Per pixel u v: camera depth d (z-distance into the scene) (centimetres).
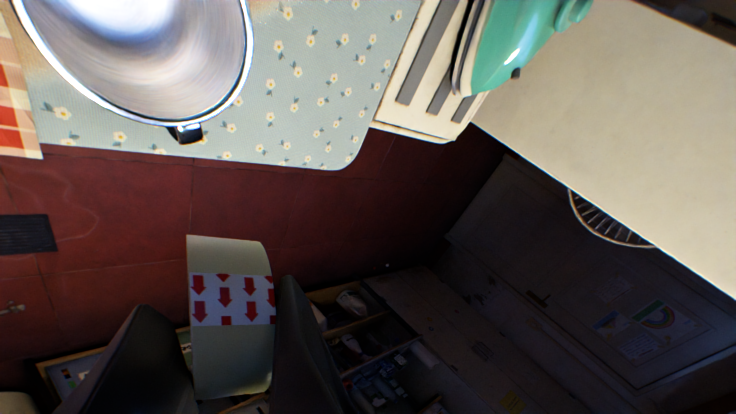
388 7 27.0
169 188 111.4
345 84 30.1
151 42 19.8
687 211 41.8
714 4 136.7
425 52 33.4
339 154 36.2
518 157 236.3
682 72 38.2
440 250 301.3
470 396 220.9
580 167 47.2
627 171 44.1
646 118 41.3
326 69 27.9
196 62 20.7
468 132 192.1
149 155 99.8
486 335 269.0
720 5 135.8
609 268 225.9
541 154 49.7
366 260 241.1
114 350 8.8
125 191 103.7
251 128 28.0
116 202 104.6
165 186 110.0
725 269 41.4
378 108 35.9
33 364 129.7
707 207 40.6
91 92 16.0
